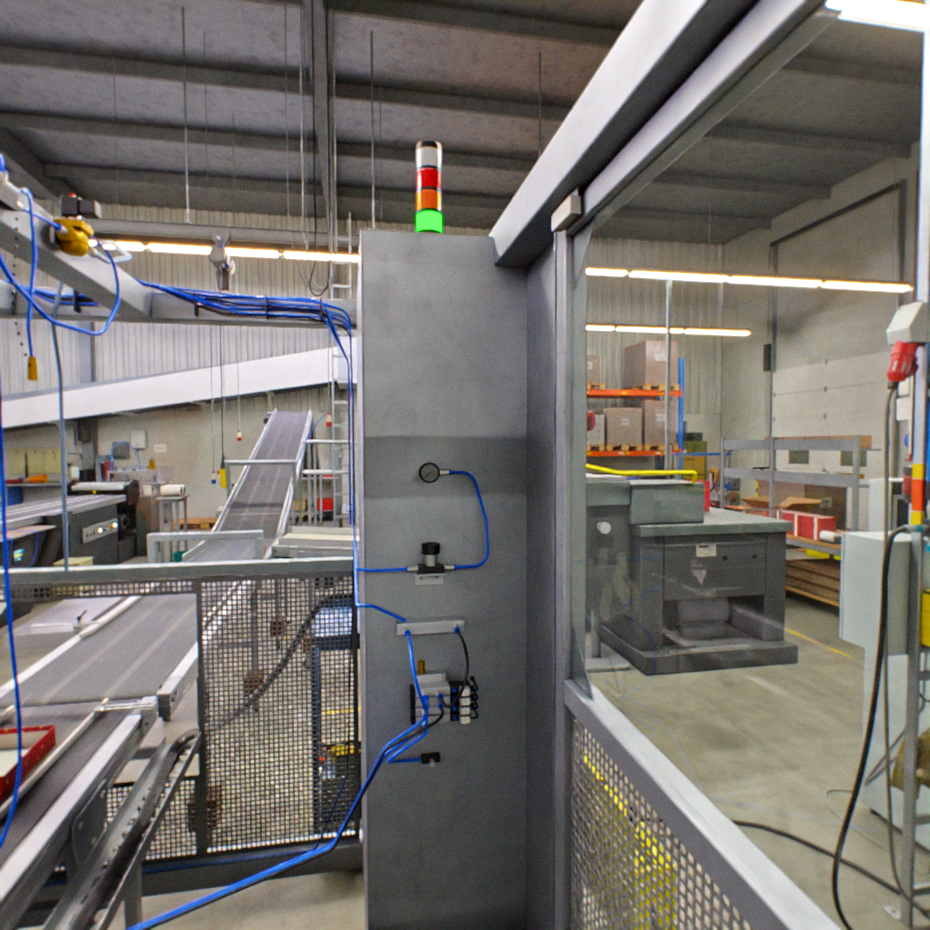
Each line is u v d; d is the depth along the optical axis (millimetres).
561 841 989
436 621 1224
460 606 1262
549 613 1143
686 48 563
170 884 1831
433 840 1272
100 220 6141
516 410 1267
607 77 694
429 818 1268
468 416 1248
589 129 747
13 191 1001
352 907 2127
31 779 1345
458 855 1284
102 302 1554
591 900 900
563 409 957
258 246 6840
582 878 935
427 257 1219
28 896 1112
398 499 1228
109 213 12487
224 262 6208
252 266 13029
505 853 1304
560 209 897
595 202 824
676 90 621
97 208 1193
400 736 1123
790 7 460
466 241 1232
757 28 497
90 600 5898
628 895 779
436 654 1256
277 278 13138
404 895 1265
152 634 2457
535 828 1247
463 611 1264
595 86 727
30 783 1341
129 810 1485
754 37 500
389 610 1234
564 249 946
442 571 1200
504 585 1278
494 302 1249
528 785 1293
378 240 1199
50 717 1698
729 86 550
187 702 3828
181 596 3075
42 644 4881
